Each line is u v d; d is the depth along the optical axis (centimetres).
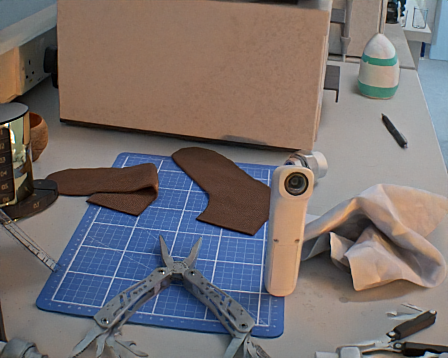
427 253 66.0
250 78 91.8
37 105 106.9
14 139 69.6
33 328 55.2
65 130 98.1
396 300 62.8
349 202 66.0
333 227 67.7
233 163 89.7
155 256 67.7
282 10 88.1
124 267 65.4
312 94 91.0
